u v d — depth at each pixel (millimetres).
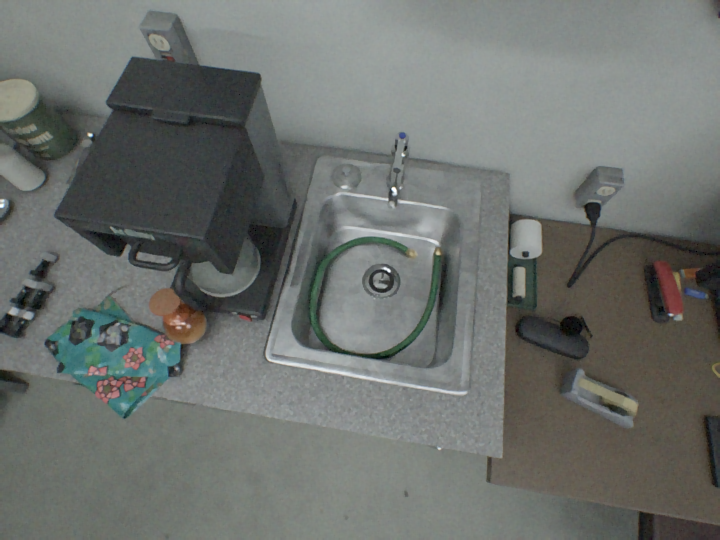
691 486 779
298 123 866
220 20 667
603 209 967
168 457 1452
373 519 1382
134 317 739
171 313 595
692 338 899
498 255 800
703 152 756
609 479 782
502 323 743
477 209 838
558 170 867
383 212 890
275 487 1418
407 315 871
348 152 900
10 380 1554
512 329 903
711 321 916
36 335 723
